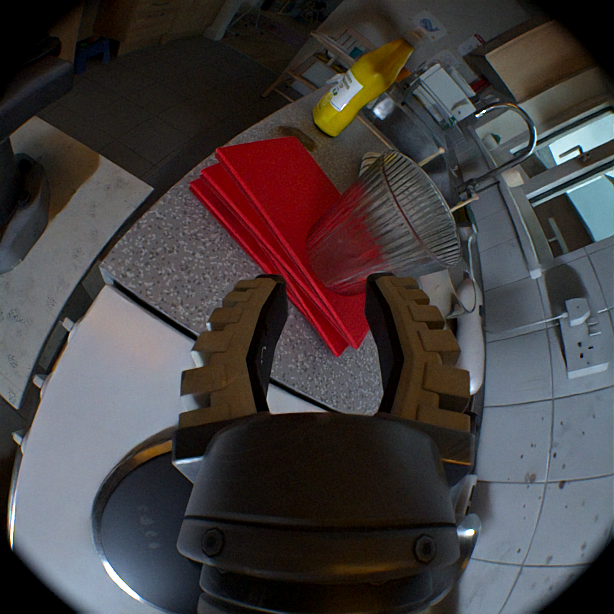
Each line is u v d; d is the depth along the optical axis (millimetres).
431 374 55
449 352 62
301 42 2758
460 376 53
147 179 1011
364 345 262
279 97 1824
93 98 845
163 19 898
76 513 82
